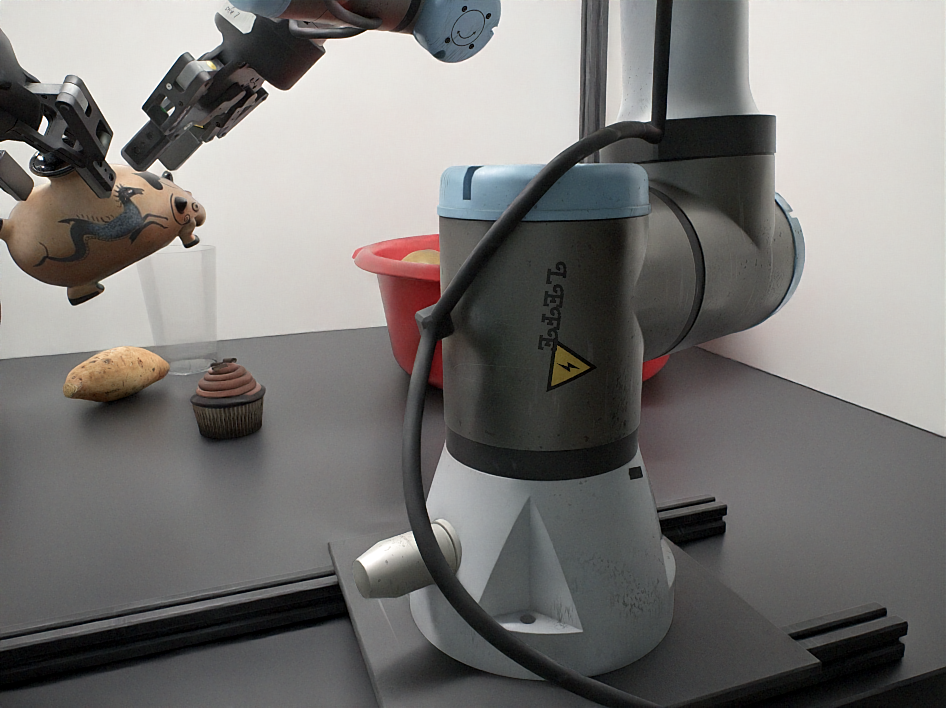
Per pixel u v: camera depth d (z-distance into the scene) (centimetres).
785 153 77.6
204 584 42.8
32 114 50.9
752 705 32.8
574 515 30.6
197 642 37.3
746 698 32.6
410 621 34.7
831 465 58.1
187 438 65.7
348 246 105.3
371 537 42.5
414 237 95.7
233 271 100.8
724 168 35.9
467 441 31.8
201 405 64.1
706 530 47.1
